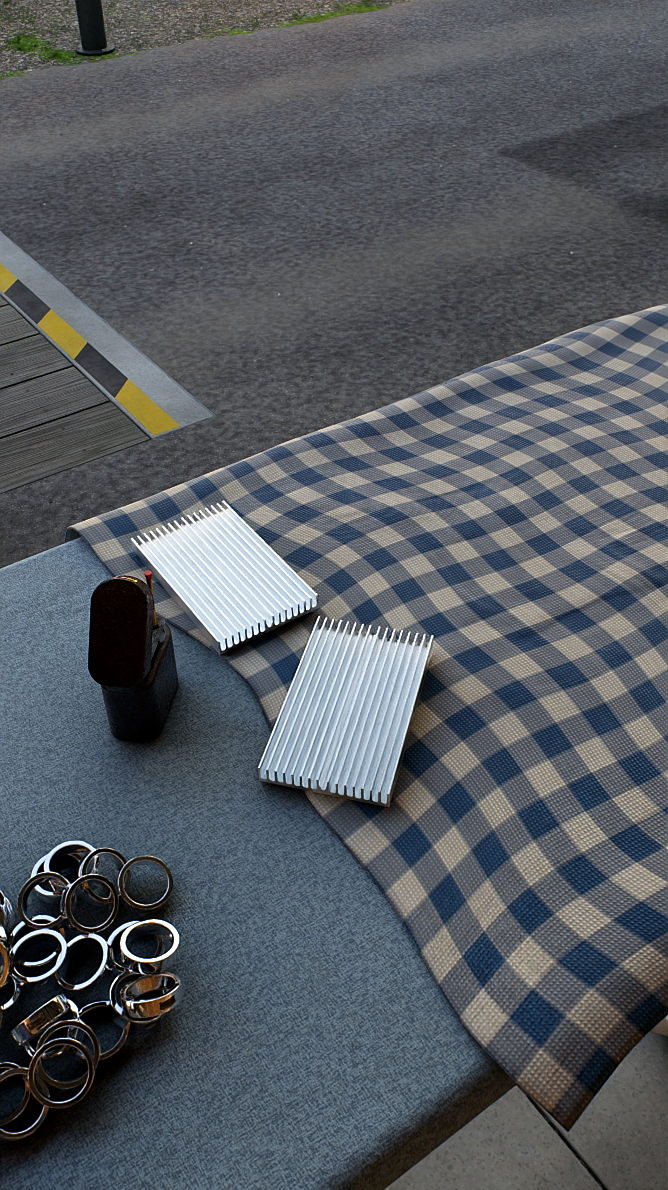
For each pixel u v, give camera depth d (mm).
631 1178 1161
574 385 732
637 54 4506
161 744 492
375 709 499
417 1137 364
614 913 422
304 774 467
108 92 4159
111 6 5202
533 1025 387
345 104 4023
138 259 2984
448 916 422
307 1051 382
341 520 618
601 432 686
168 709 504
